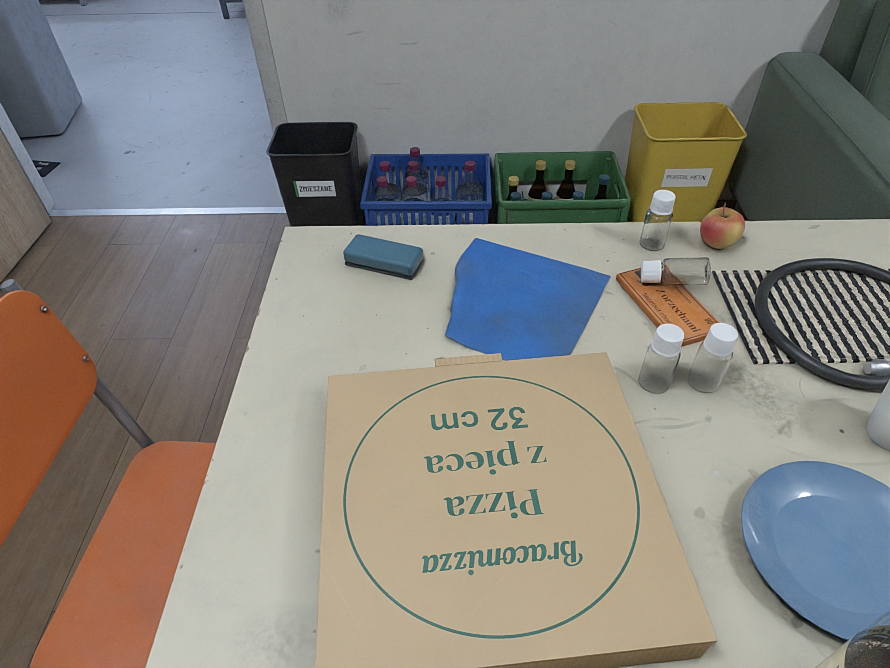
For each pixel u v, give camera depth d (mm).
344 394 708
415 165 1961
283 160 1871
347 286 907
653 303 852
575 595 544
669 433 715
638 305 864
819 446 698
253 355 814
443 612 536
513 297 881
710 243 936
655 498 608
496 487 620
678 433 714
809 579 590
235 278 2085
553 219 1939
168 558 935
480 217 1935
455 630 526
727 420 726
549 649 514
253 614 581
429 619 532
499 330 835
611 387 707
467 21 1822
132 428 1044
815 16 1805
